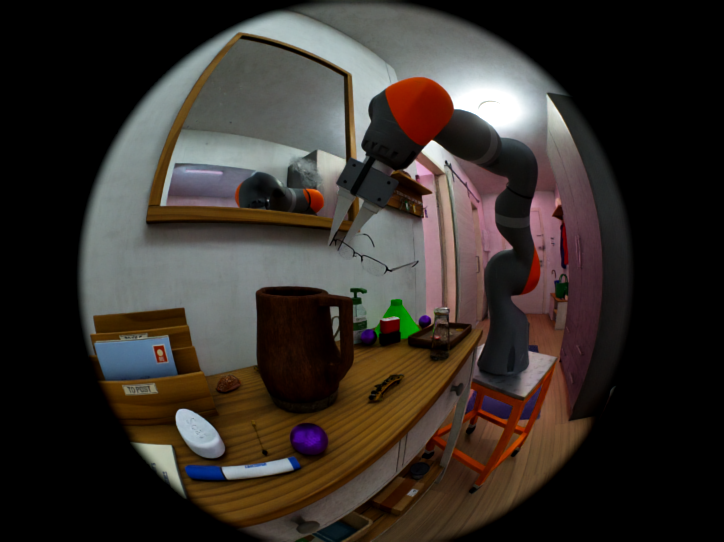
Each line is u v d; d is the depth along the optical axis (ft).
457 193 7.501
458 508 1.327
